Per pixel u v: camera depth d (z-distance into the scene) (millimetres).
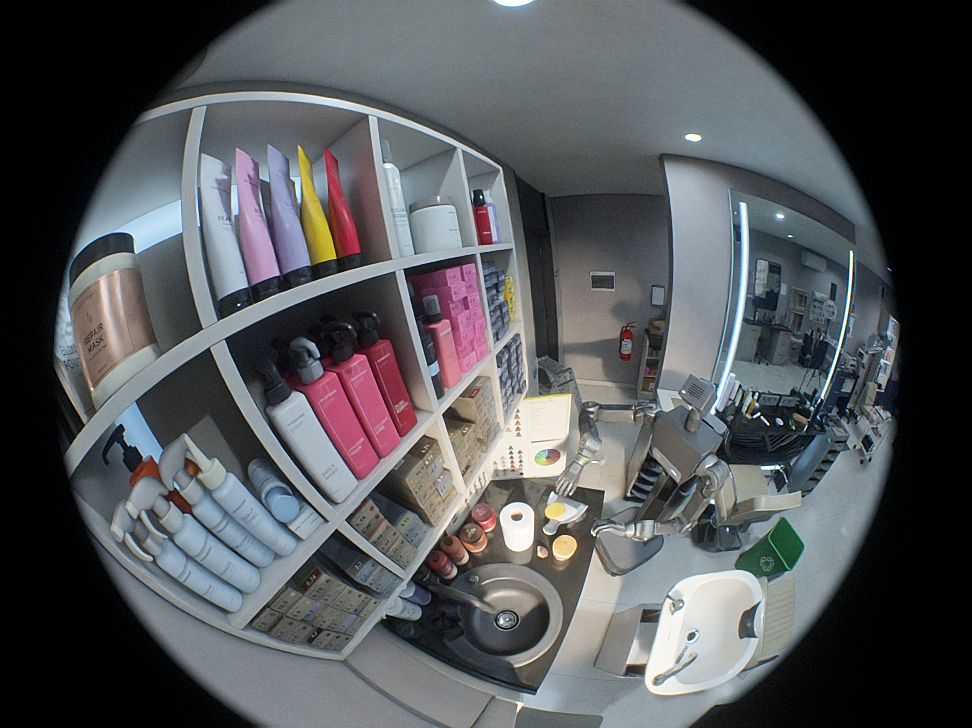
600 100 424
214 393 238
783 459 809
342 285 234
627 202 1984
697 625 293
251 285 165
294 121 131
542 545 831
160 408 141
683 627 327
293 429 201
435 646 469
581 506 956
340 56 144
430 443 439
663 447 791
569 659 656
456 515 943
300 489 196
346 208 236
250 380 301
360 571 262
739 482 920
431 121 595
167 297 142
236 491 138
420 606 631
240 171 104
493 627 627
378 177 240
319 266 228
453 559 758
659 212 1853
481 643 546
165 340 149
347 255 256
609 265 2466
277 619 119
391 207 288
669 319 1242
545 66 287
